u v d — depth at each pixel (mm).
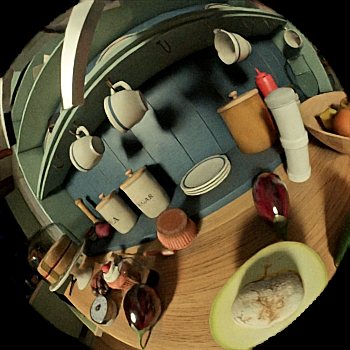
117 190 461
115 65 152
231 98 309
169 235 164
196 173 340
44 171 248
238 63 250
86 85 156
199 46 222
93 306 97
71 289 181
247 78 269
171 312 83
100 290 146
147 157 403
